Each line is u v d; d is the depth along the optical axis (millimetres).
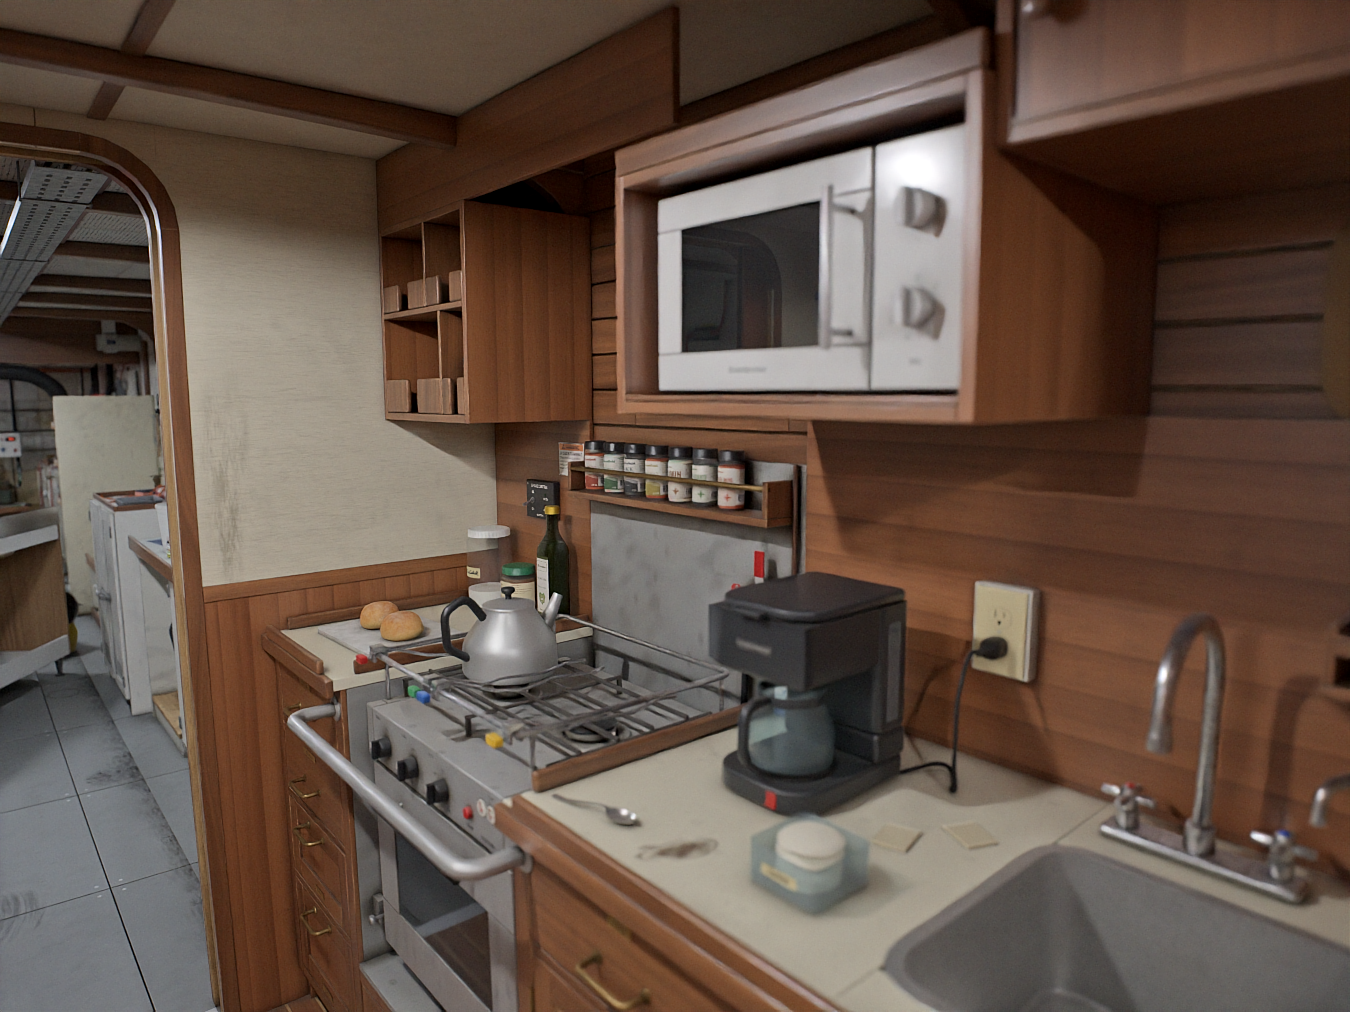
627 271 1150
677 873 948
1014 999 953
